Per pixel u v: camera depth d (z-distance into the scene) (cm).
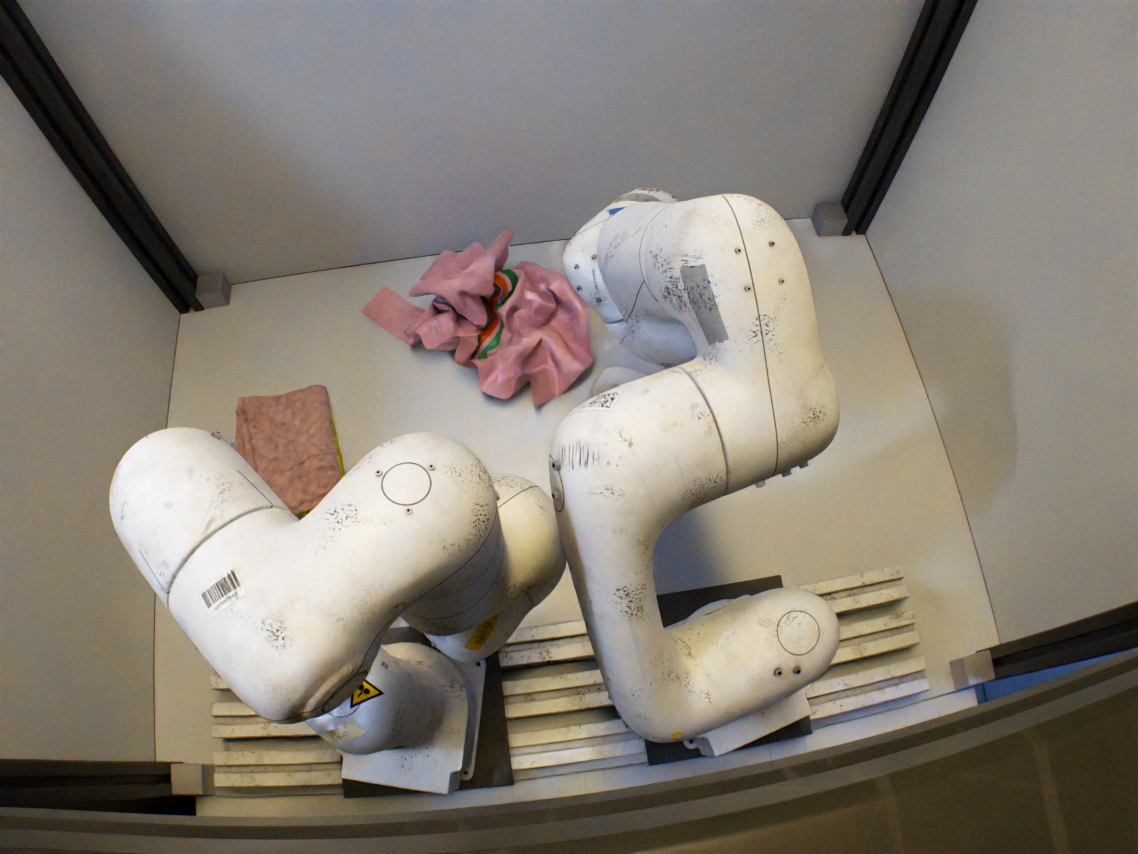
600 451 37.2
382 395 92.5
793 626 47.6
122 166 76.1
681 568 82.4
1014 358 71.2
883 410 90.6
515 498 45.8
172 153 76.5
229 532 31.0
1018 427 71.7
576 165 89.4
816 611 48.4
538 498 46.6
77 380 70.4
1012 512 73.9
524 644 75.7
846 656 73.5
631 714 45.6
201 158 78.2
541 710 72.0
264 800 71.3
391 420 91.0
